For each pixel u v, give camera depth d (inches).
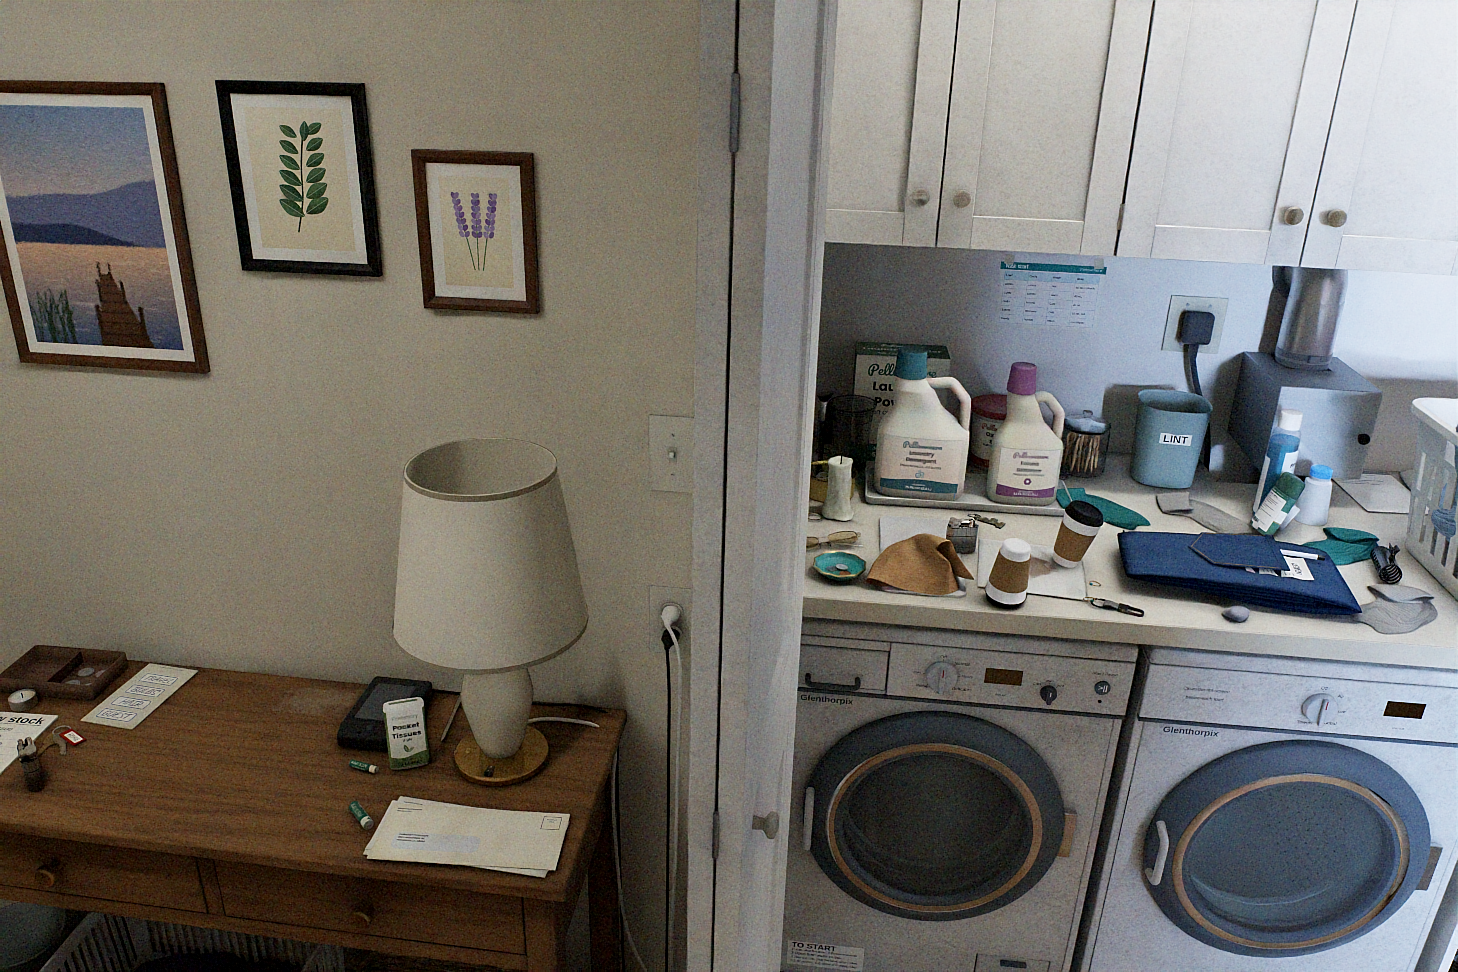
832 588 71.73
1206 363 91.30
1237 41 68.54
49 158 58.64
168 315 61.43
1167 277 88.99
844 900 82.81
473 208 56.80
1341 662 69.77
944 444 82.27
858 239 76.15
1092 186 72.80
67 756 61.37
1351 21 66.99
